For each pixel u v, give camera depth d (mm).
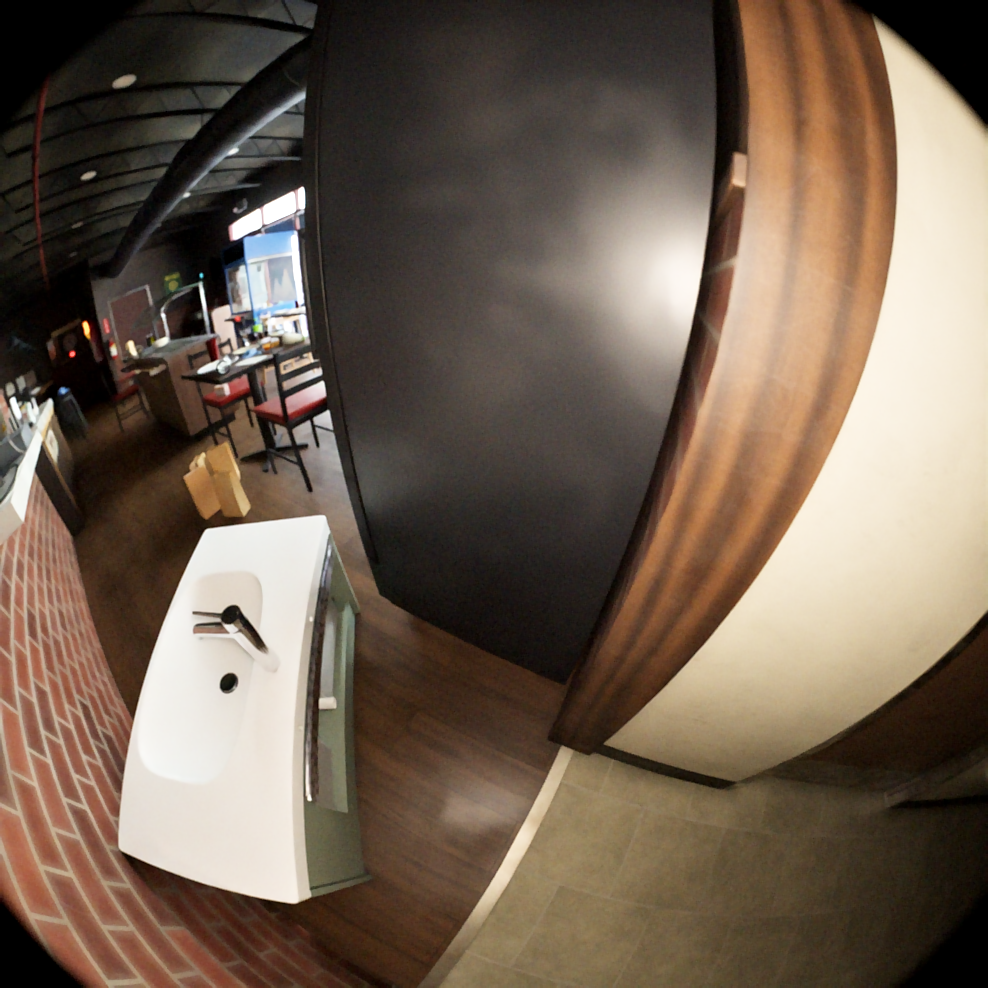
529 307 447
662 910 495
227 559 854
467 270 449
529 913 539
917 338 139
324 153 380
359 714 1001
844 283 155
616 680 607
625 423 484
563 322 440
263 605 751
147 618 1127
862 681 349
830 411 222
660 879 579
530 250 395
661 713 649
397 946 431
